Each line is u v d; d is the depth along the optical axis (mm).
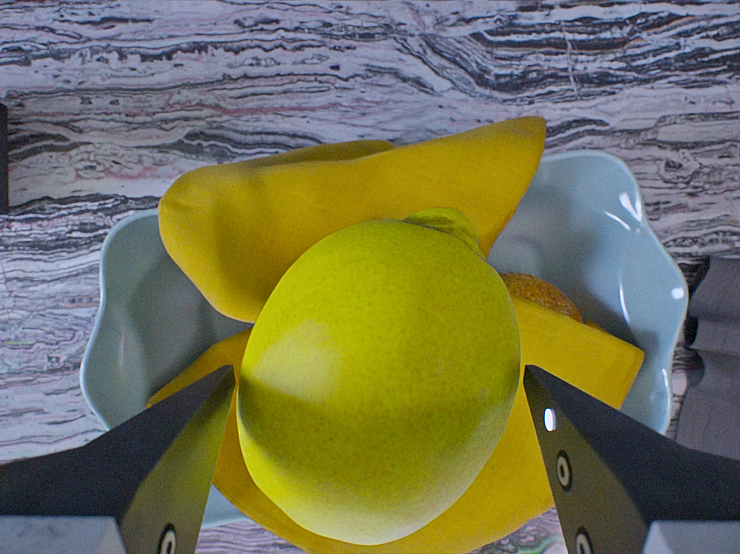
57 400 311
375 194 251
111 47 316
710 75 336
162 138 317
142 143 316
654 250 260
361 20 325
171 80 318
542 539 325
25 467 88
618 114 332
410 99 325
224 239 243
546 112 330
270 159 282
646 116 333
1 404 309
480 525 245
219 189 243
